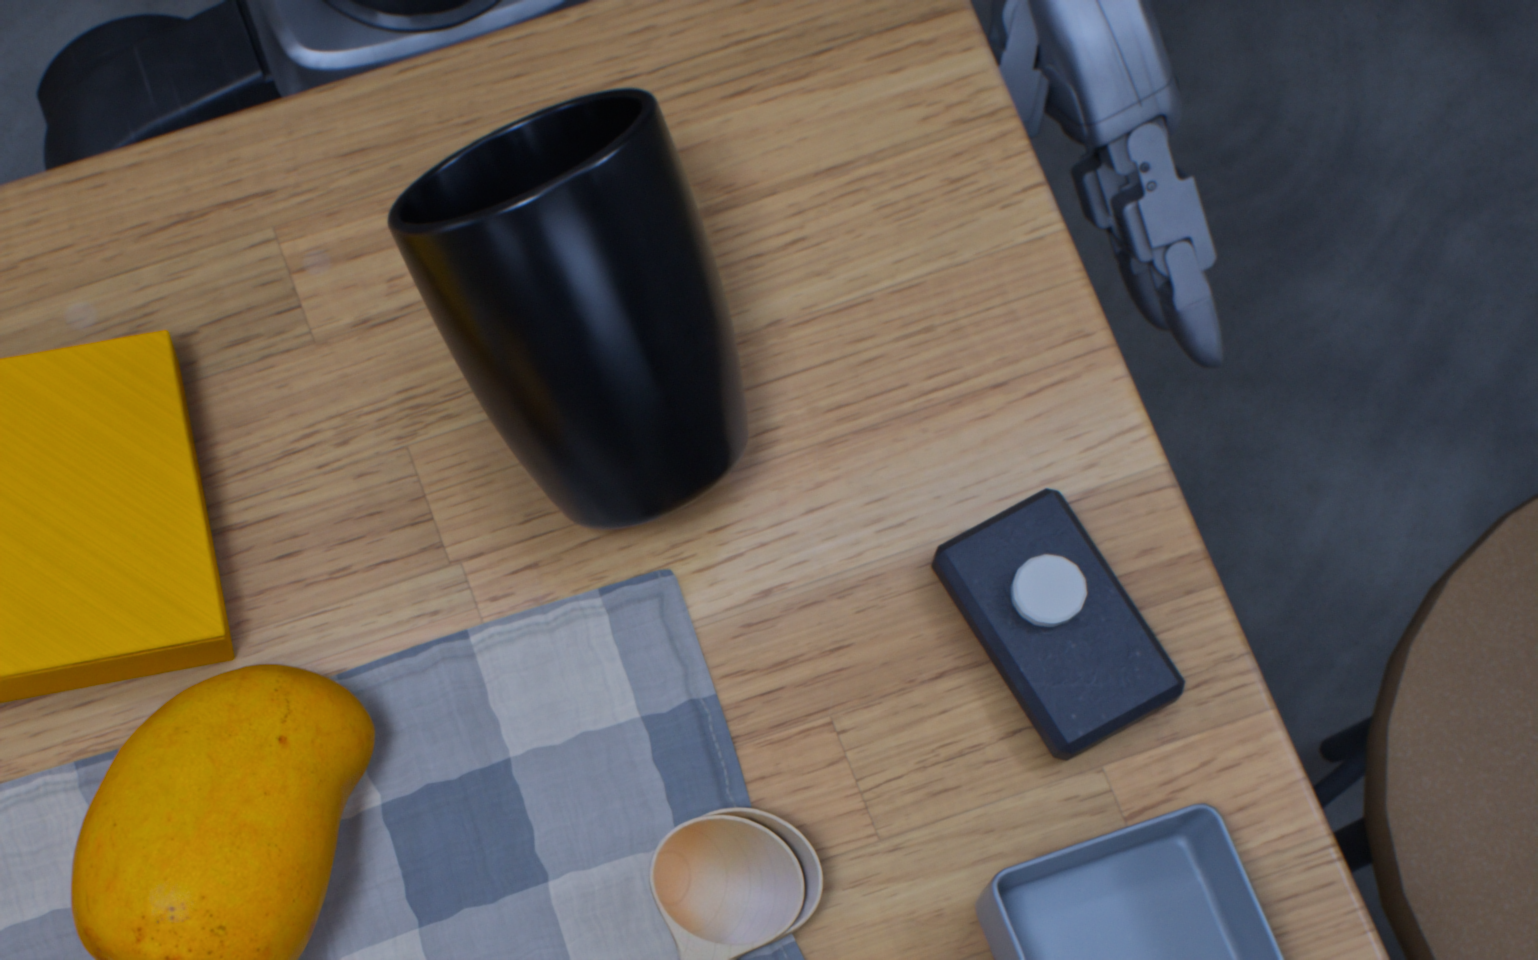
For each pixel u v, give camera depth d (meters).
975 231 0.781
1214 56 1.771
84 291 0.778
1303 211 1.744
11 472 0.739
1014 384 0.770
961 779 0.742
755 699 0.748
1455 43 1.771
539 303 0.671
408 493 0.763
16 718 0.747
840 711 0.747
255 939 0.676
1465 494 1.697
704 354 0.694
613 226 0.664
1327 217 1.743
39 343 0.774
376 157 0.788
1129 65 0.911
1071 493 0.762
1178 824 0.723
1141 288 1.012
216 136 0.790
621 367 0.682
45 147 1.015
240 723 0.690
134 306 0.777
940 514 0.761
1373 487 1.698
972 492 0.762
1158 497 0.761
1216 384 1.716
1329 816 1.647
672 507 0.715
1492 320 1.725
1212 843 0.718
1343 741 1.608
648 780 0.741
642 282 0.674
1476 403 1.711
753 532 0.760
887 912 0.733
